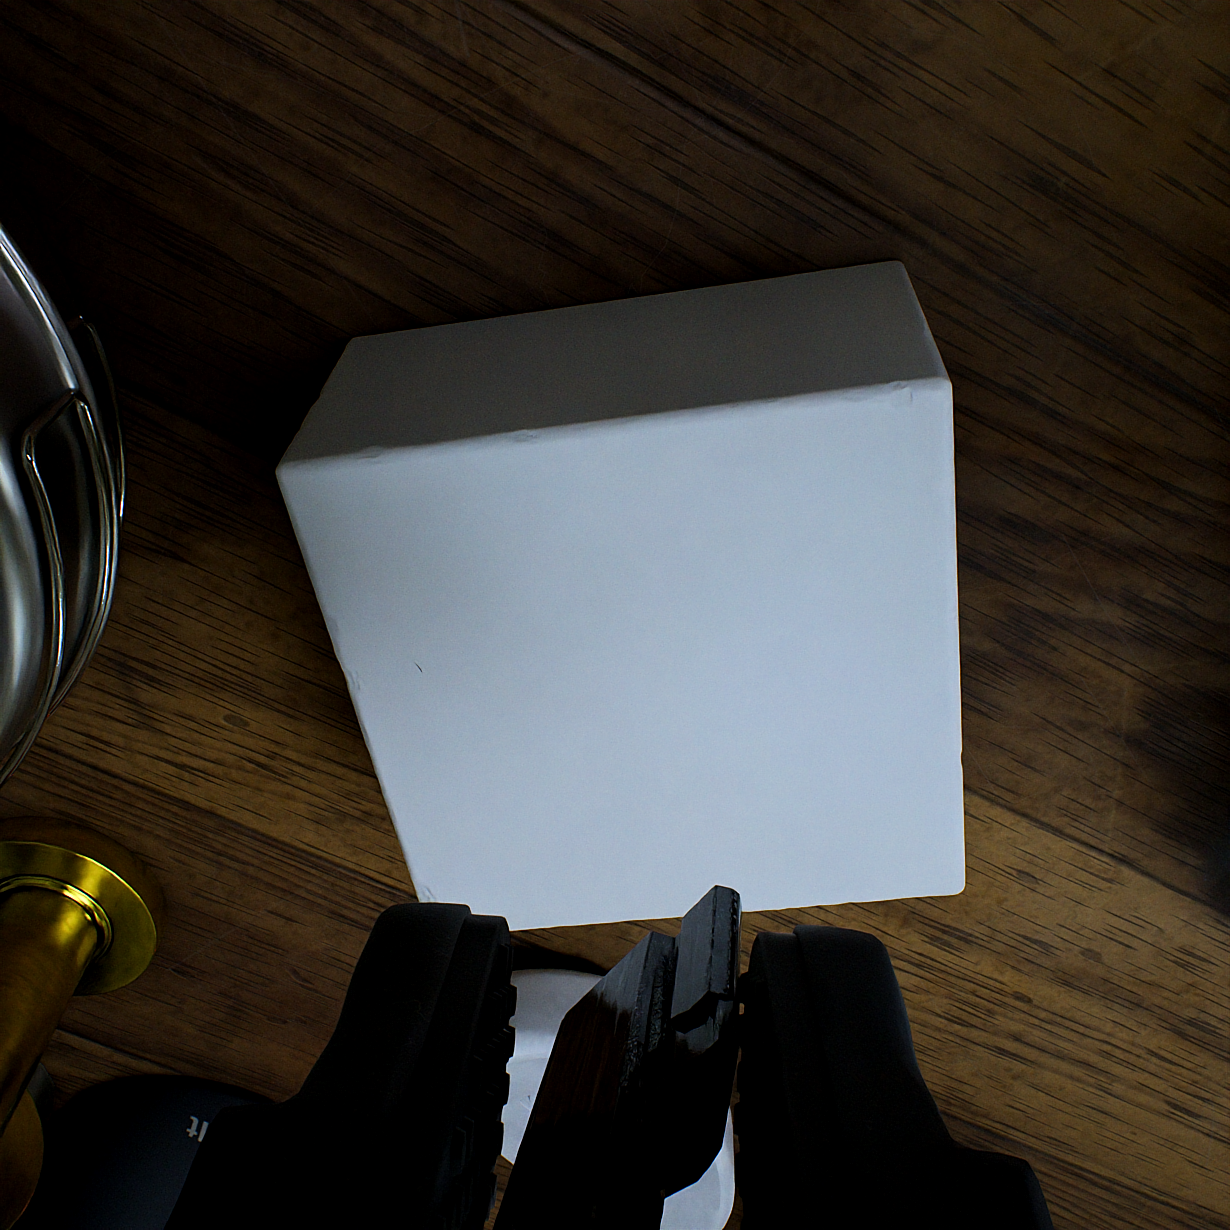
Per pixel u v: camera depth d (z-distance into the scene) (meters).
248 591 0.273
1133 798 0.291
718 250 0.229
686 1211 0.333
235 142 0.223
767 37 0.210
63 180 0.228
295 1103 0.085
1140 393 0.240
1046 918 0.313
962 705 0.280
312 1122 0.083
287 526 0.264
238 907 0.324
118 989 0.343
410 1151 0.082
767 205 0.224
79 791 0.305
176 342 0.243
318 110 0.219
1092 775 0.288
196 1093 0.355
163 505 0.262
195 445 0.255
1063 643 0.270
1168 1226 0.377
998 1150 0.361
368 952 0.107
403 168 0.224
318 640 0.279
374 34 0.213
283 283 0.236
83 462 0.203
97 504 0.209
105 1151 0.345
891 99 0.214
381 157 0.223
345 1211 0.075
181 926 0.328
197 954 0.334
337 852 0.312
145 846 0.314
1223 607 0.263
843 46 0.210
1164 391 0.239
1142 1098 0.347
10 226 0.204
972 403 0.242
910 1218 0.077
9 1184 0.286
